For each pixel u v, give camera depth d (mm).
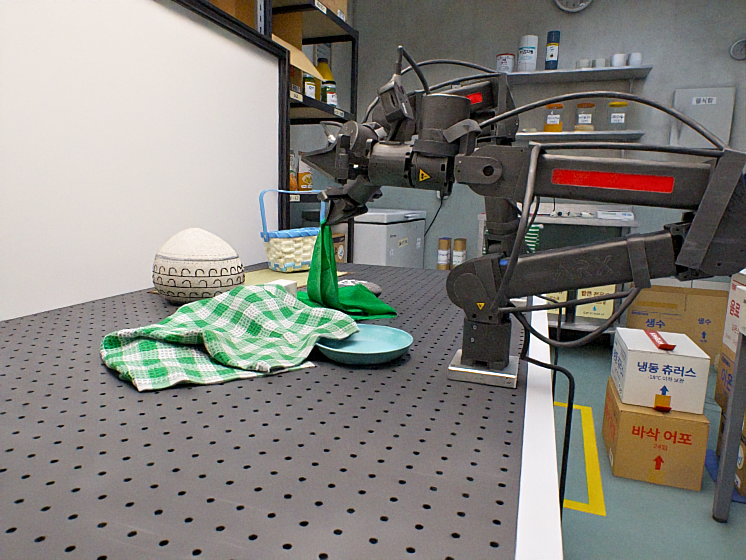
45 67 890
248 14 1961
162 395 567
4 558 313
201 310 830
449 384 626
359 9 3664
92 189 1003
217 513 363
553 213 3028
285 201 1711
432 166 629
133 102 1085
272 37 1971
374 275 1456
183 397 563
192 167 1285
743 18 2894
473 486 406
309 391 591
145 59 1108
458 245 3422
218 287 1006
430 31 3511
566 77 3137
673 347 1745
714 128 2950
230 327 797
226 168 1424
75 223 972
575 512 1561
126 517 355
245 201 1529
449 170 639
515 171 590
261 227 1629
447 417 532
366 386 611
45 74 891
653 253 550
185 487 393
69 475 405
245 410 534
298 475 415
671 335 1965
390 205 3788
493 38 3375
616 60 2937
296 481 406
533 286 603
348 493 392
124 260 1096
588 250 575
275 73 1637
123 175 1075
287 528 349
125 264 1099
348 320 782
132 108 1084
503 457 453
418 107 852
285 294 887
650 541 1438
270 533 343
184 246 990
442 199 3593
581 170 567
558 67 3263
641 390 1767
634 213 3226
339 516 364
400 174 649
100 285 1040
